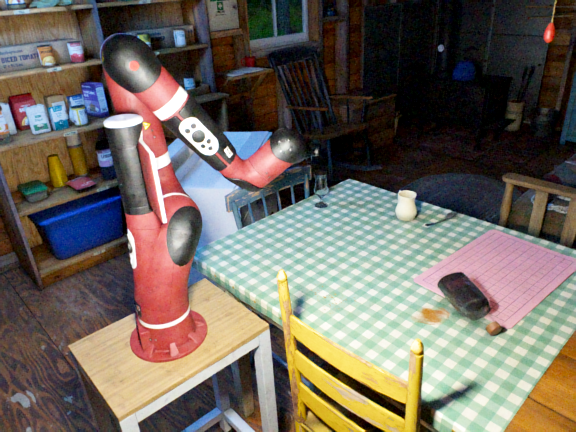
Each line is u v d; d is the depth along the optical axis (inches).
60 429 73.36
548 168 157.44
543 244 59.64
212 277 59.44
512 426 36.24
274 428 58.14
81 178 110.84
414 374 34.24
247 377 70.26
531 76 190.82
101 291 106.72
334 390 42.86
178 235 43.44
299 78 174.29
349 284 54.16
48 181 116.67
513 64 194.29
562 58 186.45
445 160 169.05
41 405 77.86
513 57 193.32
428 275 54.71
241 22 142.79
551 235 96.35
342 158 176.50
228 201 68.03
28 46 99.24
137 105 45.39
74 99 111.07
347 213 70.40
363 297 51.83
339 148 165.47
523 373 40.87
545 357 42.40
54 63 100.71
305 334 42.76
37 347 90.80
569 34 181.77
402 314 48.88
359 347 44.88
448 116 180.35
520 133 191.54
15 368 85.95
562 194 87.90
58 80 111.30
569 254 57.26
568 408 37.43
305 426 51.50
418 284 53.44
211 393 78.38
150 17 122.11
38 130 100.43
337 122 170.90
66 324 96.71
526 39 187.30
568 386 39.40
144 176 40.42
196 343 48.33
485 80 174.04
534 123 184.87
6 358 88.45
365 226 66.46
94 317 98.32
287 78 162.31
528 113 196.80
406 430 37.89
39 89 109.03
